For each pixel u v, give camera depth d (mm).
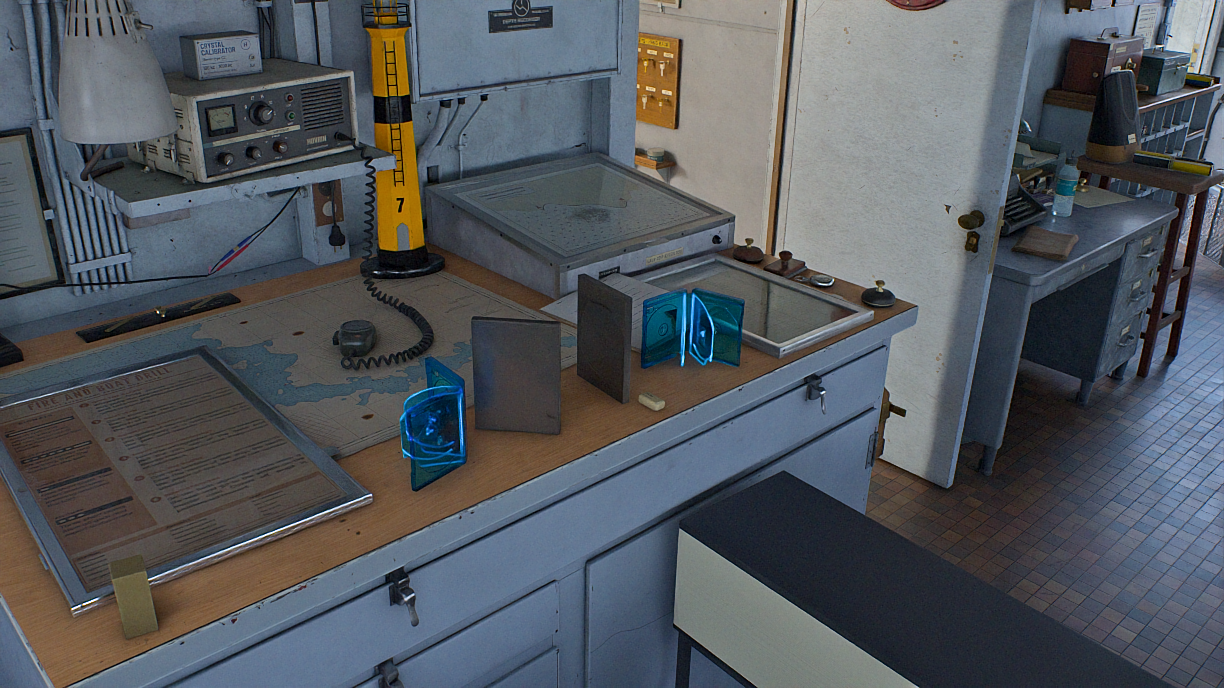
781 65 3401
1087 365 3828
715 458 1845
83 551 1282
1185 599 2835
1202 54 6065
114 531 1318
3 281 1888
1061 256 3202
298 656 1321
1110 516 3211
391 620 1416
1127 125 4066
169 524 1341
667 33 3817
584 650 1772
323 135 1940
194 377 1732
